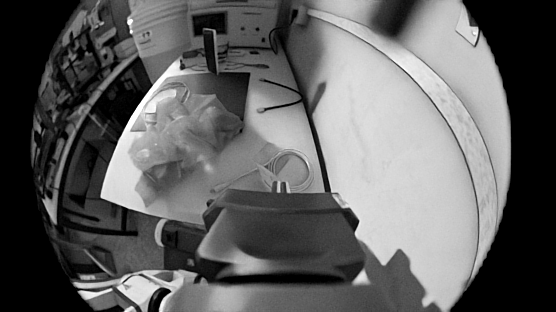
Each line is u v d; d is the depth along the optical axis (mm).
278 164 279
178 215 192
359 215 174
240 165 265
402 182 108
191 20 384
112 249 397
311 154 304
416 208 82
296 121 349
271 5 399
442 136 59
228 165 261
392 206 116
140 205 178
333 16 183
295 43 492
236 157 273
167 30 447
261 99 375
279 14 802
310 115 391
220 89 372
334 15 179
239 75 424
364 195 172
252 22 461
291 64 569
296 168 280
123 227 464
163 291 153
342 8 164
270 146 298
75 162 536
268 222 68
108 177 176
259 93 388
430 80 57
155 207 187
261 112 344
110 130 806
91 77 289
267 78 441
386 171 135
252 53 553
